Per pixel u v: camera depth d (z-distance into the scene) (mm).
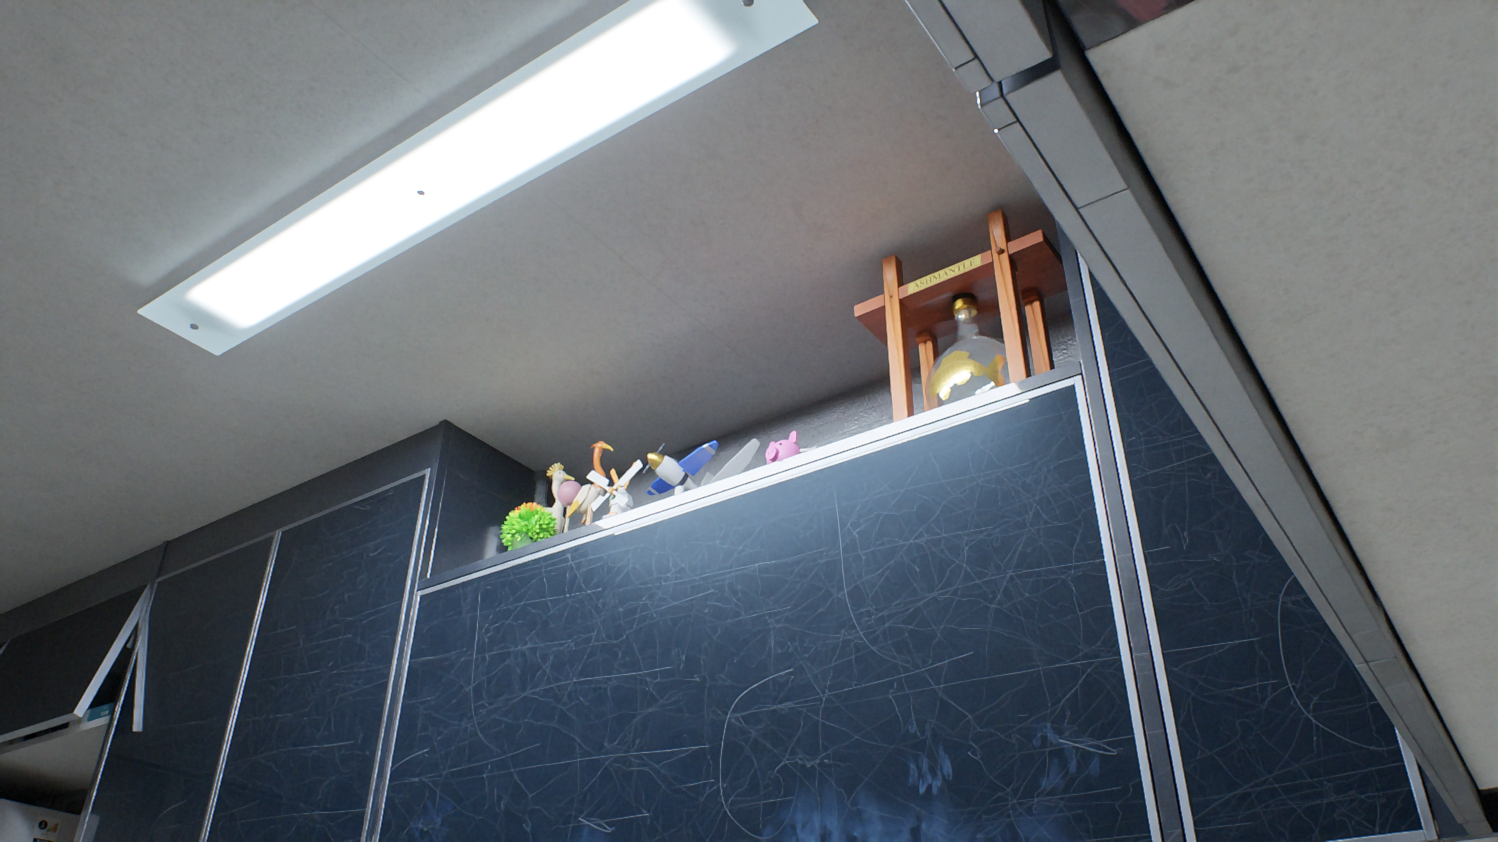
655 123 1467
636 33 1328
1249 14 256
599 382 1986
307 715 1936
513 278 1742
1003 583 1273
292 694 1990
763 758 1355
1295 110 280
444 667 1778
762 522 1525
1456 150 291
